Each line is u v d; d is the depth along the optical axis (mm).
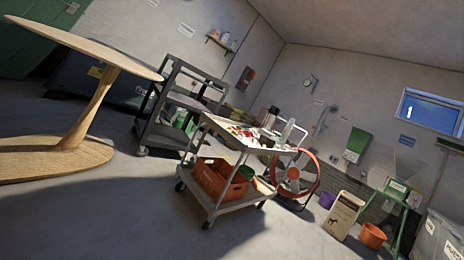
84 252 670
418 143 2294
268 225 1468
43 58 1650
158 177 1322
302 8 3009
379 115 2799
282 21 3810
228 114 3397
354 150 2605
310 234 1592
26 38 1580
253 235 1242
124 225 800
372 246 1708
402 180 1832
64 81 1508
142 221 866
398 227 2029
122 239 743
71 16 1679
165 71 2859
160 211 1002
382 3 2003
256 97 4677
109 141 1354
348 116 3112
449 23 1695
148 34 2472
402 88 2719
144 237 793
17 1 1526
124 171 1143
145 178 1213
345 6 2431
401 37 2374
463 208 1771
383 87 2923
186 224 1019
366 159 2662
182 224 1001
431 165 2089
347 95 3271
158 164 1499
